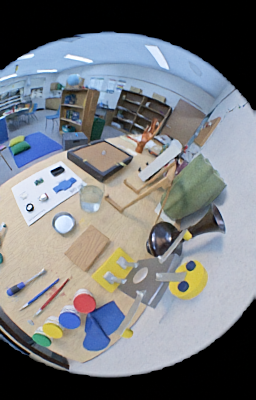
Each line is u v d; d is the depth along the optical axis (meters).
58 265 0.226
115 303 0.200
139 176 0.493
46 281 0.190
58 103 3.363
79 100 1.388
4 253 0.178
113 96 2.540
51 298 0.163
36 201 0.297
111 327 0.142
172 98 1.585
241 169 0.144
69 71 1.920
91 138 2.068
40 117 2.824
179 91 1.253
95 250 0.262
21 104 2.515
